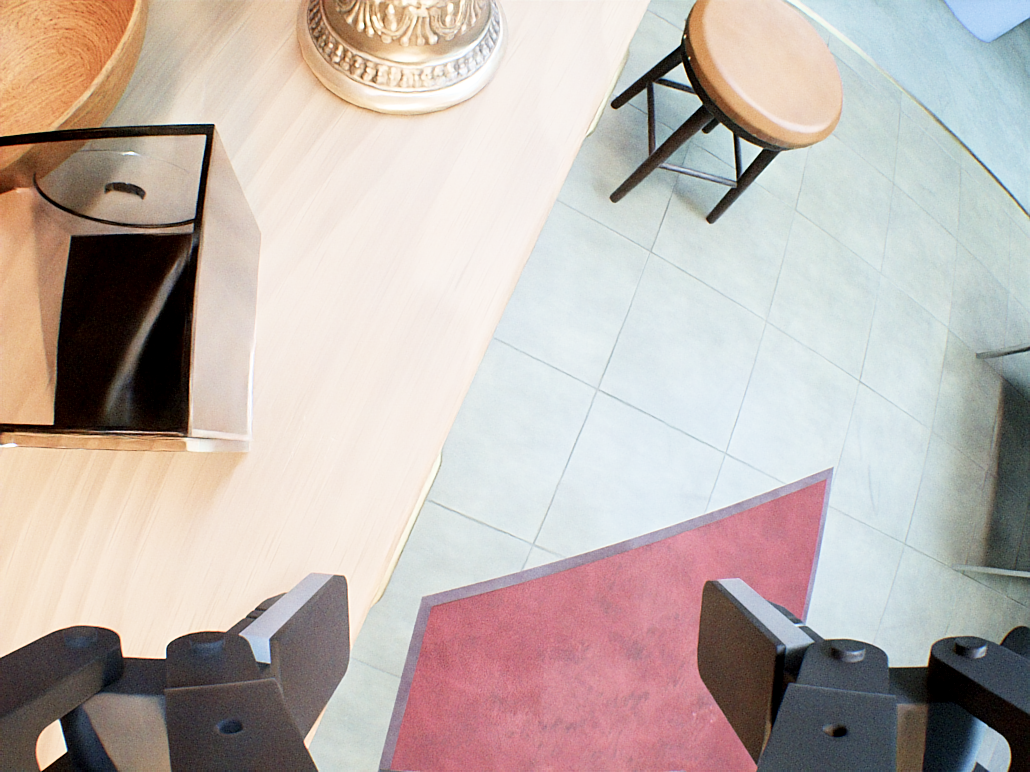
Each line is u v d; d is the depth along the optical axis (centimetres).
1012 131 181.9
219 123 20.2
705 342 124.9
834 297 136.9
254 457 18.9
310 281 20.3
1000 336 156.1
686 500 118.3
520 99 23.4
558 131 23.6
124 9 17.1
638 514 115.3
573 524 111.7
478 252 22.0
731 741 112.4
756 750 7.7
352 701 96.4
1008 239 166.3
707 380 123.6
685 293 125.5
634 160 127.5
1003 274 161.8
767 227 134.5
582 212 122.1
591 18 25.1
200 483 18.3
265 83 20.9
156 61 19.8
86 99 14.1
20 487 16.5
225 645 7.1
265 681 5.4
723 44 83.6
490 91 23.2
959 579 137.3
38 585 16.1
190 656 6.6
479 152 22.6
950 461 141.3
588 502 113.1
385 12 18.1
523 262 22.5
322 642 9.6
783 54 86.6
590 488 113.6
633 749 106.9
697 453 120.5
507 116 23.2
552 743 103.3
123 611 16.9
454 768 98.1
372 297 20.7
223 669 6.4
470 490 107.9
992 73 186.2
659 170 128.8
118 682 6.3
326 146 21.1
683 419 120.8
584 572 110.2
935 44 174.7
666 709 110.0
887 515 132.2
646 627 111.6
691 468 119.6
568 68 24.3
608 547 112.6
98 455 17.5
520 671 104.2
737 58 83.7
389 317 20.8
